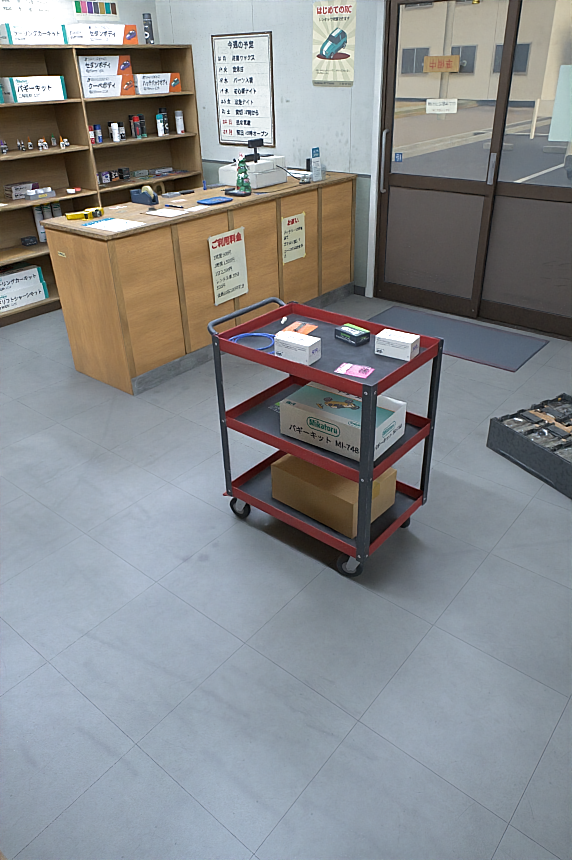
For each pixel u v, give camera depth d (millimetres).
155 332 3595
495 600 2179
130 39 4752
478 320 4494
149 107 5419
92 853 1509
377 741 1739
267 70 4737
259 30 4653
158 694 1887
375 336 2258
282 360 2010
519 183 3990
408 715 1806
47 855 1508
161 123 5194
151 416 3386
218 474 2891
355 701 1850
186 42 5133
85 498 2755
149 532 2544
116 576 2328
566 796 1598
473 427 3201
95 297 3437
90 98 4591
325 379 1922
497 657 1973
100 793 1634
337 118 4536
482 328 4352
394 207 4580
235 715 1820
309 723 1792
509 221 4134
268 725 1789
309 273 4558
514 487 2748
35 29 4200
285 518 2349
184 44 5052
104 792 1636
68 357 4106
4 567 2386
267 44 4646
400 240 4659
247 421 2376
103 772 1682
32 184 4685
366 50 4194
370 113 4358
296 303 2460
